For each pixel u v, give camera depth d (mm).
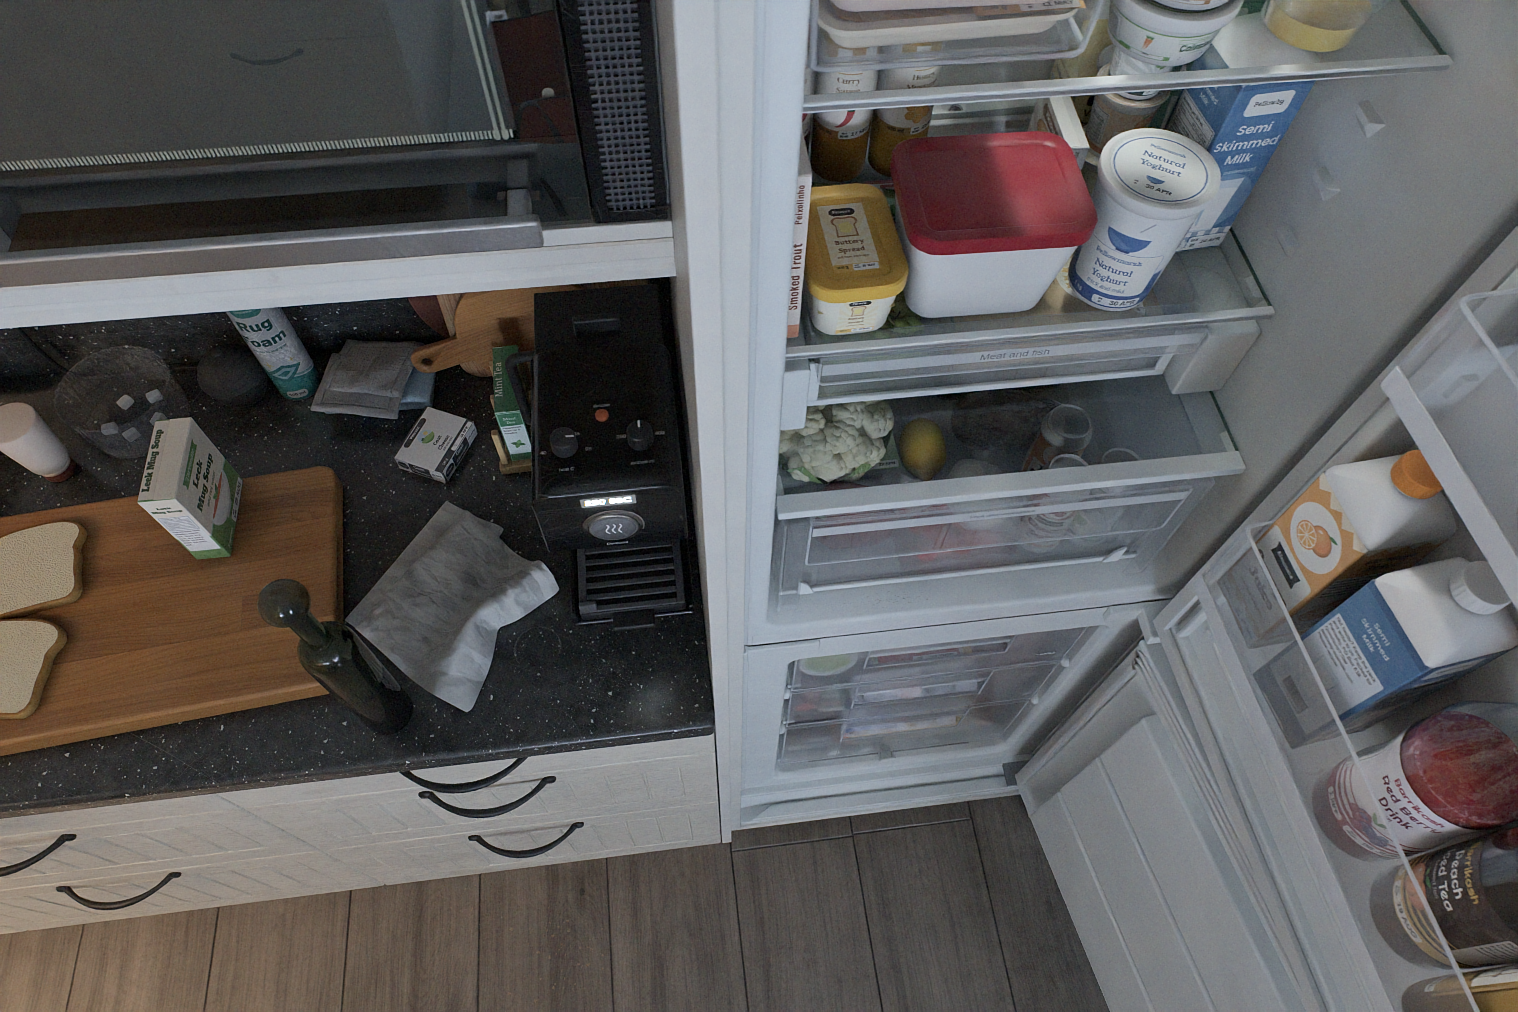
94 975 1783
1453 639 641
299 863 1504
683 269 602
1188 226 821
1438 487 667
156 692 1080
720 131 459
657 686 1135
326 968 1797
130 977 1783
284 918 1838
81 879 1420
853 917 1862
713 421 628
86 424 1299
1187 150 825
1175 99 938
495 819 1425
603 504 929
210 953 1806
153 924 1828
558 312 1034
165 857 1374
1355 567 721
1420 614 654
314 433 1300
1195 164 817
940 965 1824
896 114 927
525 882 1880
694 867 1901
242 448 1286
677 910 1861
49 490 1247
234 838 1334
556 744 1101
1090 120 903
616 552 1205
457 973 1798
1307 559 760
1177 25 640
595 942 1830
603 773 1289
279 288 791
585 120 684
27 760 1075
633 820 1539
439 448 1262
